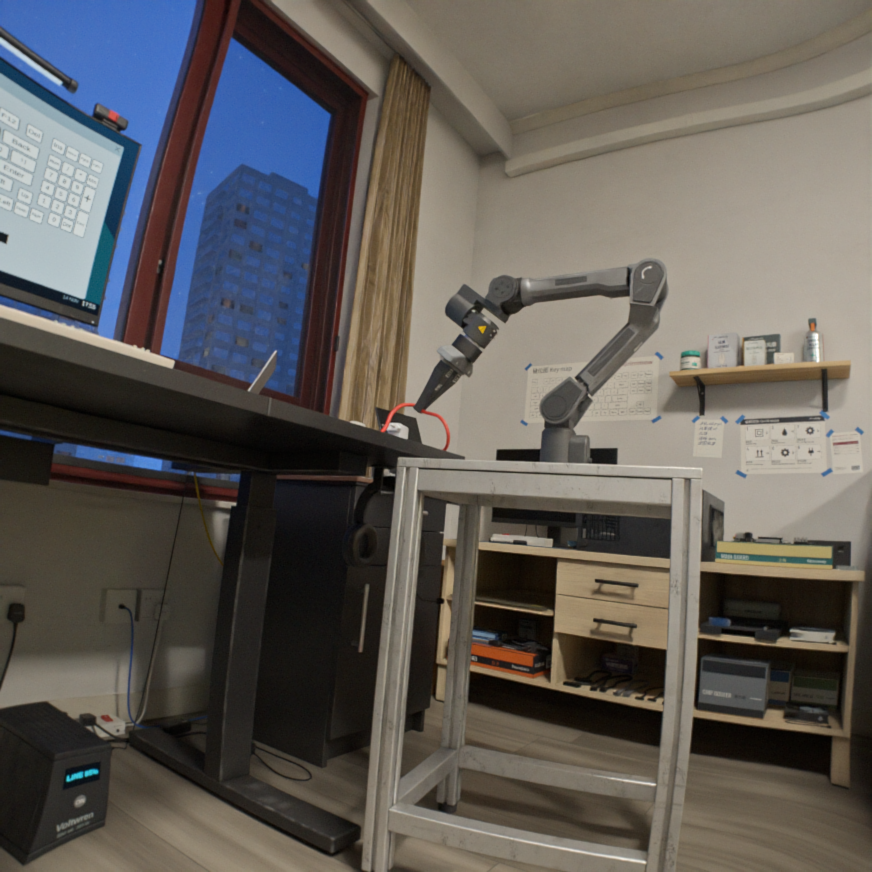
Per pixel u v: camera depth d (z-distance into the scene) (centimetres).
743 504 220.7
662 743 80.0
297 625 151.1
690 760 161.6
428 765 112.5
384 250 232.1
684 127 250.8
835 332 212.0
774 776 146.9
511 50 253.7
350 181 231.9
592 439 256.6
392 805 94.0
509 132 304.4
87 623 144.7
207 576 175.9
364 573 150.7
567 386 107.8
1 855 91.1
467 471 96.7
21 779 94.6
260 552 125.2
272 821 105.3
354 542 131.6
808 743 175.2
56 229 107.8
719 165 245.6
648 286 105.3
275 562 159.2
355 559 131.8
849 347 208.5
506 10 230.2
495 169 309.9
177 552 167.8
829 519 203.9
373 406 225.3
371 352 226.3
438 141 282.6
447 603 212.6
